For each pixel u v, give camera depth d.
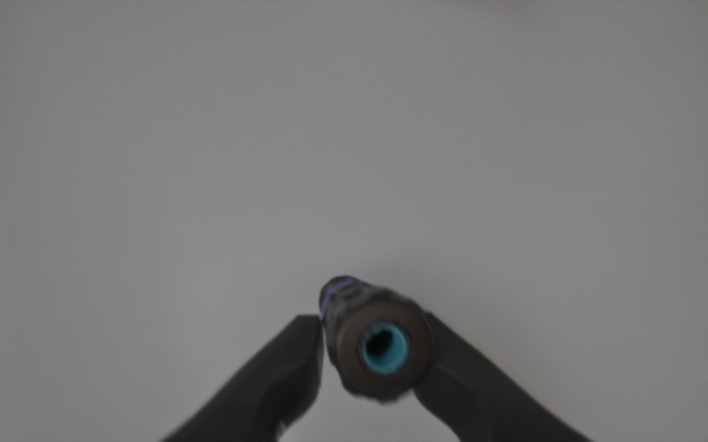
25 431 0.288
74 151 0.314
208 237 0.295
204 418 0.085
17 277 0.304
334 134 0.296
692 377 0.253
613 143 0.277
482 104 0.289
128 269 0.297
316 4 0.312
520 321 0.267
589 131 0.279
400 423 0.265
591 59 0.286
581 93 0.283
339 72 0.303
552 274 0.269
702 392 0.251
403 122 0.293
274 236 0.290
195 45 0.317
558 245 0.271
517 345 0.265
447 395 0.100
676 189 0.269
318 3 0.312
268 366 0.101
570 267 0.268
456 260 0.276
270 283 0.286
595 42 0.287
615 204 0.271
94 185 0.309
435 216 0.281
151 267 0.296
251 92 0.307
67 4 0.333
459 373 0.096
